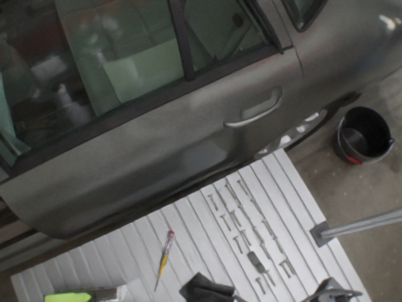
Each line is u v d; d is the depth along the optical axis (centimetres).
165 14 142.5
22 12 176.6
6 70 122.5
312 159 172.1
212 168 105.4
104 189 80.1
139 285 75.2
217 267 77.2
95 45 132.8
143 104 71.9
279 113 92.7
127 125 71.9
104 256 78.0
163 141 77.4
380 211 159.5
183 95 73.7
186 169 93.5
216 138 86.5
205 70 75.3
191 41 140.8
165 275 76.4
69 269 76.3
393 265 147.1
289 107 92.8
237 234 80.7
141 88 127.5
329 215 159.4
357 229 59.8
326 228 79.7
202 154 90.1
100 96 122.4
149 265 77.3
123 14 140.1
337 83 95.8
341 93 103.2
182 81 74.4
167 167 86.4
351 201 162.2
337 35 80.8
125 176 80.0
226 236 80.4
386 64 106.8
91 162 72.4
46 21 178.9
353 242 153.2
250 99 85.1
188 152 85.3
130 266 77.2
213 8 120.0
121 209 97.0
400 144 176.0
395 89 192.5
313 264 77.1
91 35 132.6
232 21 113.1
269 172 88.1
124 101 123.0
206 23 126.5
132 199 93.5
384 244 152.0
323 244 78.0
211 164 100.5
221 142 89.7
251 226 82.6
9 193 67.7
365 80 107.5
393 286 142.4
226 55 118.6
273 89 85.9
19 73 129.2
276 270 77.8
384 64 105.5
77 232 97.3
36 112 152.0
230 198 84.5
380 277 144.9
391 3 84.1
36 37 173.7
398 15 87.2
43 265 76.8
